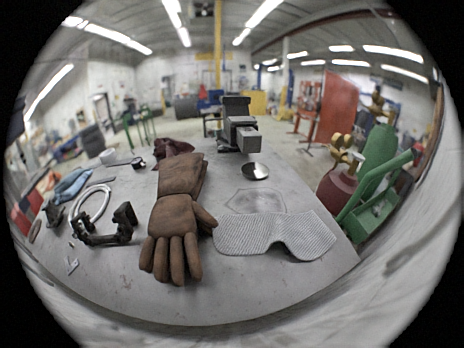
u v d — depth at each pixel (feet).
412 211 0.524
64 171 6.540
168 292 0.463
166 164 1.143
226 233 0.780
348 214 1.097
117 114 13.116
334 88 5.786
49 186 3.768
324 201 1.538
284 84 14.699
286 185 1.191
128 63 12.952
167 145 1.579
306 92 29.249
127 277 0.465
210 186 1.176
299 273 0.561
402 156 0.408
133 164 1.338
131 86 16.172
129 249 0.622
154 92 19.400
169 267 0.587
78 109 7.281
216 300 0.463
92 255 0.479
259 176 1.244
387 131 0.983
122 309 0.285
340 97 6.223
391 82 7.091
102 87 8.991
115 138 12.683
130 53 12.273
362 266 0.704
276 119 16.163
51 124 5.385
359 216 1.219
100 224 0.713
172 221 0.645
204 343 0.279
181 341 0.275
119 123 14.663
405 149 8.470
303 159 7.639
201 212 0.734
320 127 7.569
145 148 1.910
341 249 0.628
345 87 5.775
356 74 13.414
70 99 5.866
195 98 15.206
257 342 0.250
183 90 20.890
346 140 1.389
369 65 9.587
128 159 1.581
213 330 0.525
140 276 0.498
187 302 0.436
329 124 7.318
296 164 7.124
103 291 0.317
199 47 16.274
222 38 15.834
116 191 1.059
